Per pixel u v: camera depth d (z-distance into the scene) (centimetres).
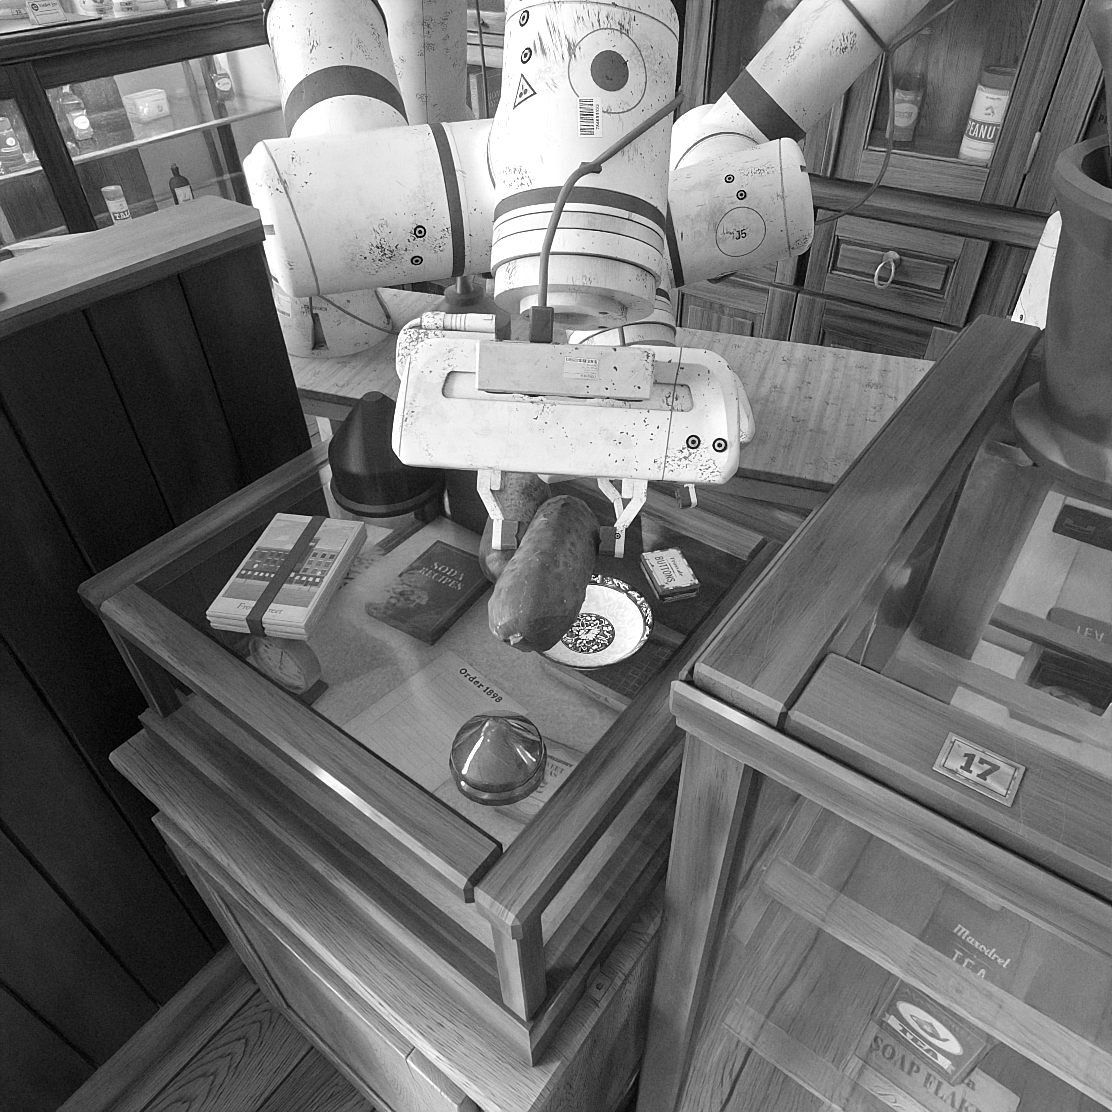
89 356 75.5
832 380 123.6
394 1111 105.2
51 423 75.0
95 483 80.6
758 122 77.4
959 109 162.9
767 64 75.9
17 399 71.9
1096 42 45.8
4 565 76.6
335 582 73.5
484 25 184.2
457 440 46.9
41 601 80.9
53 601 81.9
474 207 53.7
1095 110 150.1
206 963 124.3
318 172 51.3
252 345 89.0
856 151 154.4
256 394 91.8
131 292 76.3
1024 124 136.4
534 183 43.3
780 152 69.5
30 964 97.2
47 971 99.7
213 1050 124.7
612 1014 82.3
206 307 82.9
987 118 148.7
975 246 146.2
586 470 46.7
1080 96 130.0
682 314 192.6
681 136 82.0
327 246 52.6
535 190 43.3
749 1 173.8
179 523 90.2
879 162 153.0
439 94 108.2
